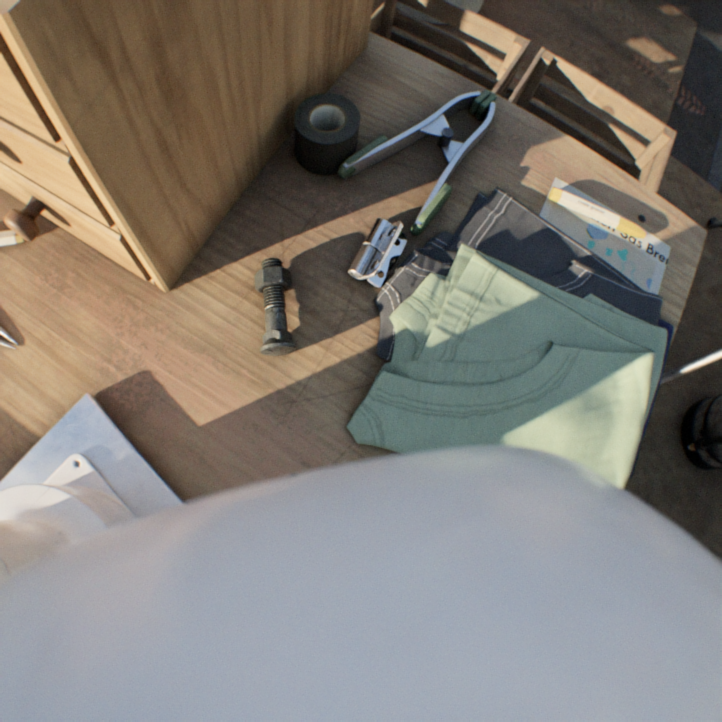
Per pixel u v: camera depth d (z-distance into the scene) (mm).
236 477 411
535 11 1615
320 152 436
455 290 433
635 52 1622
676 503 1291
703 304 1422
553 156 496
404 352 427
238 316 438
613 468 411
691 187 1509
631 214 491
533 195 484
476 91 505
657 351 429
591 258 462
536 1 1628
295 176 468
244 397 425
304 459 418
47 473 385
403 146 475
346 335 442
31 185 351
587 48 1596
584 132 1391
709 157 1559
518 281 434
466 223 468
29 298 426
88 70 209
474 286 434
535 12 1614
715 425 1181
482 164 486
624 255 479
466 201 476
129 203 310
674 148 1548
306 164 461
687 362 1378
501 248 458
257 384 428
